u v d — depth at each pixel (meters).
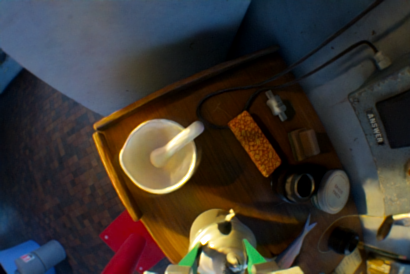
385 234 0.086
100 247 0.800
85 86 0.263
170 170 0.224
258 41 0.391
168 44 0.313
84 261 0.714
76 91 0.255
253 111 0.294
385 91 0.103
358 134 0.249
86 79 0.249
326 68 0.259
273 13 0.297
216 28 0.346
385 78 0.098
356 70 0.204
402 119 0.089
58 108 0.962
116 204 0.925
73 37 0.157
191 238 0.172
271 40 0.350
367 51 0.170
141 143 0.212
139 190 0.224
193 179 0.245
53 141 0.897
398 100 0.088
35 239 0.585
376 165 0.137
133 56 0.284
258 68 0.321
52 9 0.096
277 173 0.262
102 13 0.159
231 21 0.345
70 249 0.708
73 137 0.953
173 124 0.203
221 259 0.133
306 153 0.266
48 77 0.173
